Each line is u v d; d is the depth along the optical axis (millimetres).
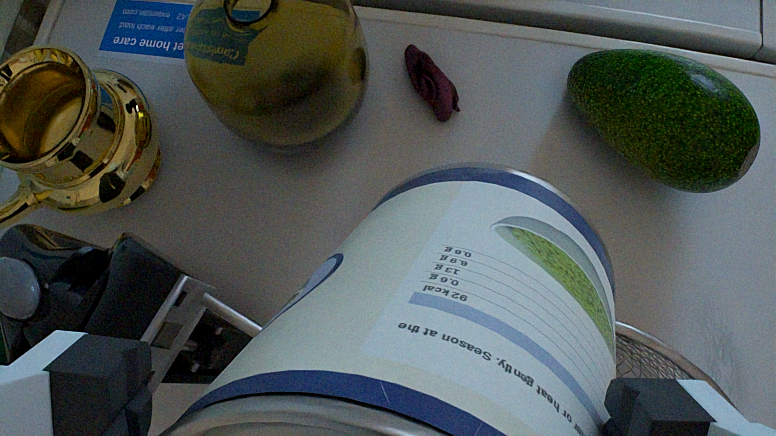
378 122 413
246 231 406
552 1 417
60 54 343
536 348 101
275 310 391
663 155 324
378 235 134
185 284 179
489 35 418
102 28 461
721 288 359
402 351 89
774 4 398
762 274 358
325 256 396
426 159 402
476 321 100
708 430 83
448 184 157
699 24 400
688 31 400
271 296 394
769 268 358
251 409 79
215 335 304
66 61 344
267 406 79
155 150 386
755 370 346
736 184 373
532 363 97
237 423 86
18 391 79
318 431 82
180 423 85
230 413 80
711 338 354
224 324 300
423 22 425
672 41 413
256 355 97
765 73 386
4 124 354
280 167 414
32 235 225
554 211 154
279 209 407
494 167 169
